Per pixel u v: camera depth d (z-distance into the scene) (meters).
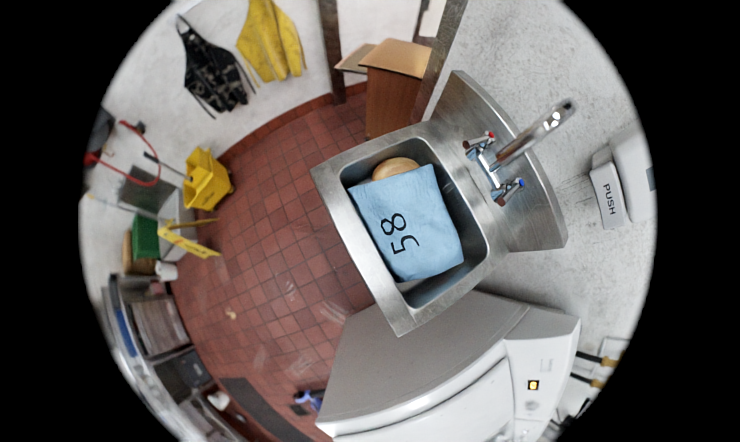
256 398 0.800
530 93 0.144
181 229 0.933
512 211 0.287
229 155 1.255
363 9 0.568
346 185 0.464
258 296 1.083
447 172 0.380
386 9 0.595
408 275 0.404
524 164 0.210
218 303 1.037
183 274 1.055
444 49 0.240
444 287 0.342
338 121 1.402
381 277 0.327
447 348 0.342
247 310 1.051
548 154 0.175
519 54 0.106
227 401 0.656
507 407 0.151
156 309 0.580
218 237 1.164
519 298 0.380
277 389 0.878
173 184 0.913
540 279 0.279
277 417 0.746
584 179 0.109
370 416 0.202
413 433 0.162
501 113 0.212
